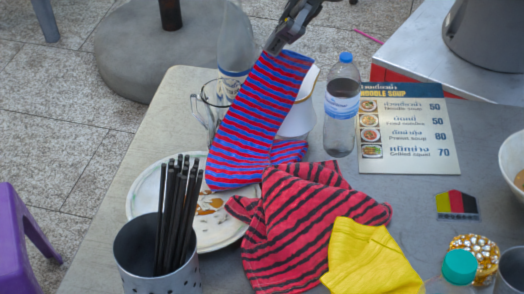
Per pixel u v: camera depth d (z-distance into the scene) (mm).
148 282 776
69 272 933
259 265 923
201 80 1207
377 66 1373
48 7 2135
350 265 901
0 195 1333
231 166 1004
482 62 1324
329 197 936
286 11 886
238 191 1010
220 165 1002
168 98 1176
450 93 1310
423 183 1025
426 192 1013
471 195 1005
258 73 970
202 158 1046
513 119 1116
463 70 1327
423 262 927
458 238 917
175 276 780
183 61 1924
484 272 879
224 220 976
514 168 1004
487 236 954
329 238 930
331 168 1035
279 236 910
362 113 1132
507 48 1295
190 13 2079
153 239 864
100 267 937
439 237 955
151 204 1000
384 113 1131
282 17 894
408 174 1039
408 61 1351
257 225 940
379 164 1051
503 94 1276
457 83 1301
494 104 1143
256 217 941
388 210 974
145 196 1004
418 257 933
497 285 825
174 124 1131
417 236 958
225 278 919
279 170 958
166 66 1912
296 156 1036
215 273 925
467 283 642
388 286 869
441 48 1377
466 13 1326
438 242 949
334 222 934
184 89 1192
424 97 1155
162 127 1127
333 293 858
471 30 1321
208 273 925
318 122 1124
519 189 923
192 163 1044
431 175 1036
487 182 1023
